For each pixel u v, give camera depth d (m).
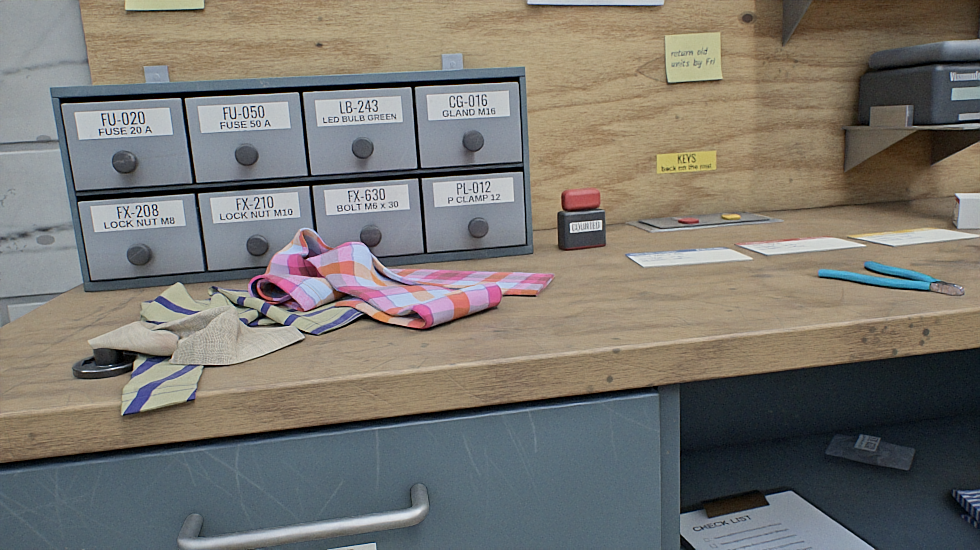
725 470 1.170
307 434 0.524
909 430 1.275
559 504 0.568
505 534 0.565
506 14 1.070
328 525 0.496
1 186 1.026
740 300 0.658
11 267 1.049
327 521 0.499
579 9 1.086
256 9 1.011
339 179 1.074
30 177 1.031
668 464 0.596
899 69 1.085
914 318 0.586
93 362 0.564
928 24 1.187
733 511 1.038
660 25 1.112
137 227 0.846
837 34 1.163
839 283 0.699
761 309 0.625
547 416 0.552
